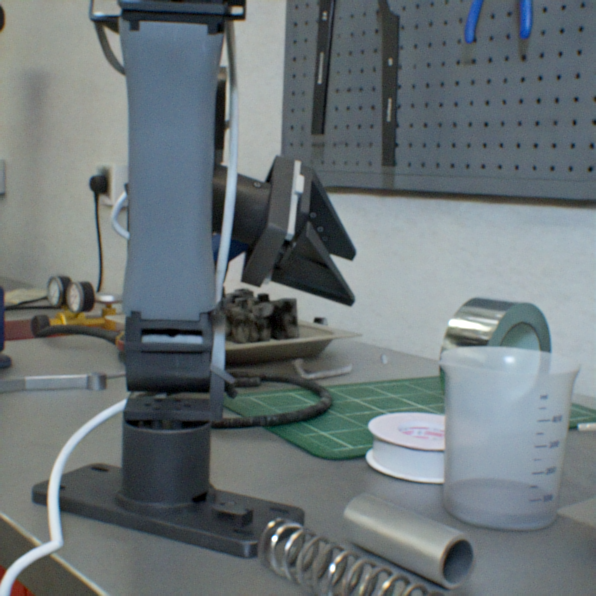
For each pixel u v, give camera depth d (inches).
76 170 82.19
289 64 57.46
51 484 24.32
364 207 54.21
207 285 24.67
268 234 31.30
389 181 51.32
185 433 25.01
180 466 25.06
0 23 83.03
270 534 24.03
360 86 52.72
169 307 24.63
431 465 29.82
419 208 50.88
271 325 52.67
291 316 50.60
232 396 26.93
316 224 34.90
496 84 45.38
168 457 24.93
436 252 50.08
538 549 24.74
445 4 47.61
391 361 49.20
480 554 24.27
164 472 24.97
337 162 54.52
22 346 49.32
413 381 44.00
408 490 29.04
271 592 21.61
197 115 22.68
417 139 49.56
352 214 55.03
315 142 55.94
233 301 53.00
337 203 56.00
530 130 43.98
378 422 31.99
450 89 47.63
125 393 40.02
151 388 25.84
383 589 19.60
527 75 43.95
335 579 21.96
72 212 83.19
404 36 49.92
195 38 21.69
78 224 82.40
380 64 51.41
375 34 51.59
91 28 78.80
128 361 25.18
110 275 78.31
